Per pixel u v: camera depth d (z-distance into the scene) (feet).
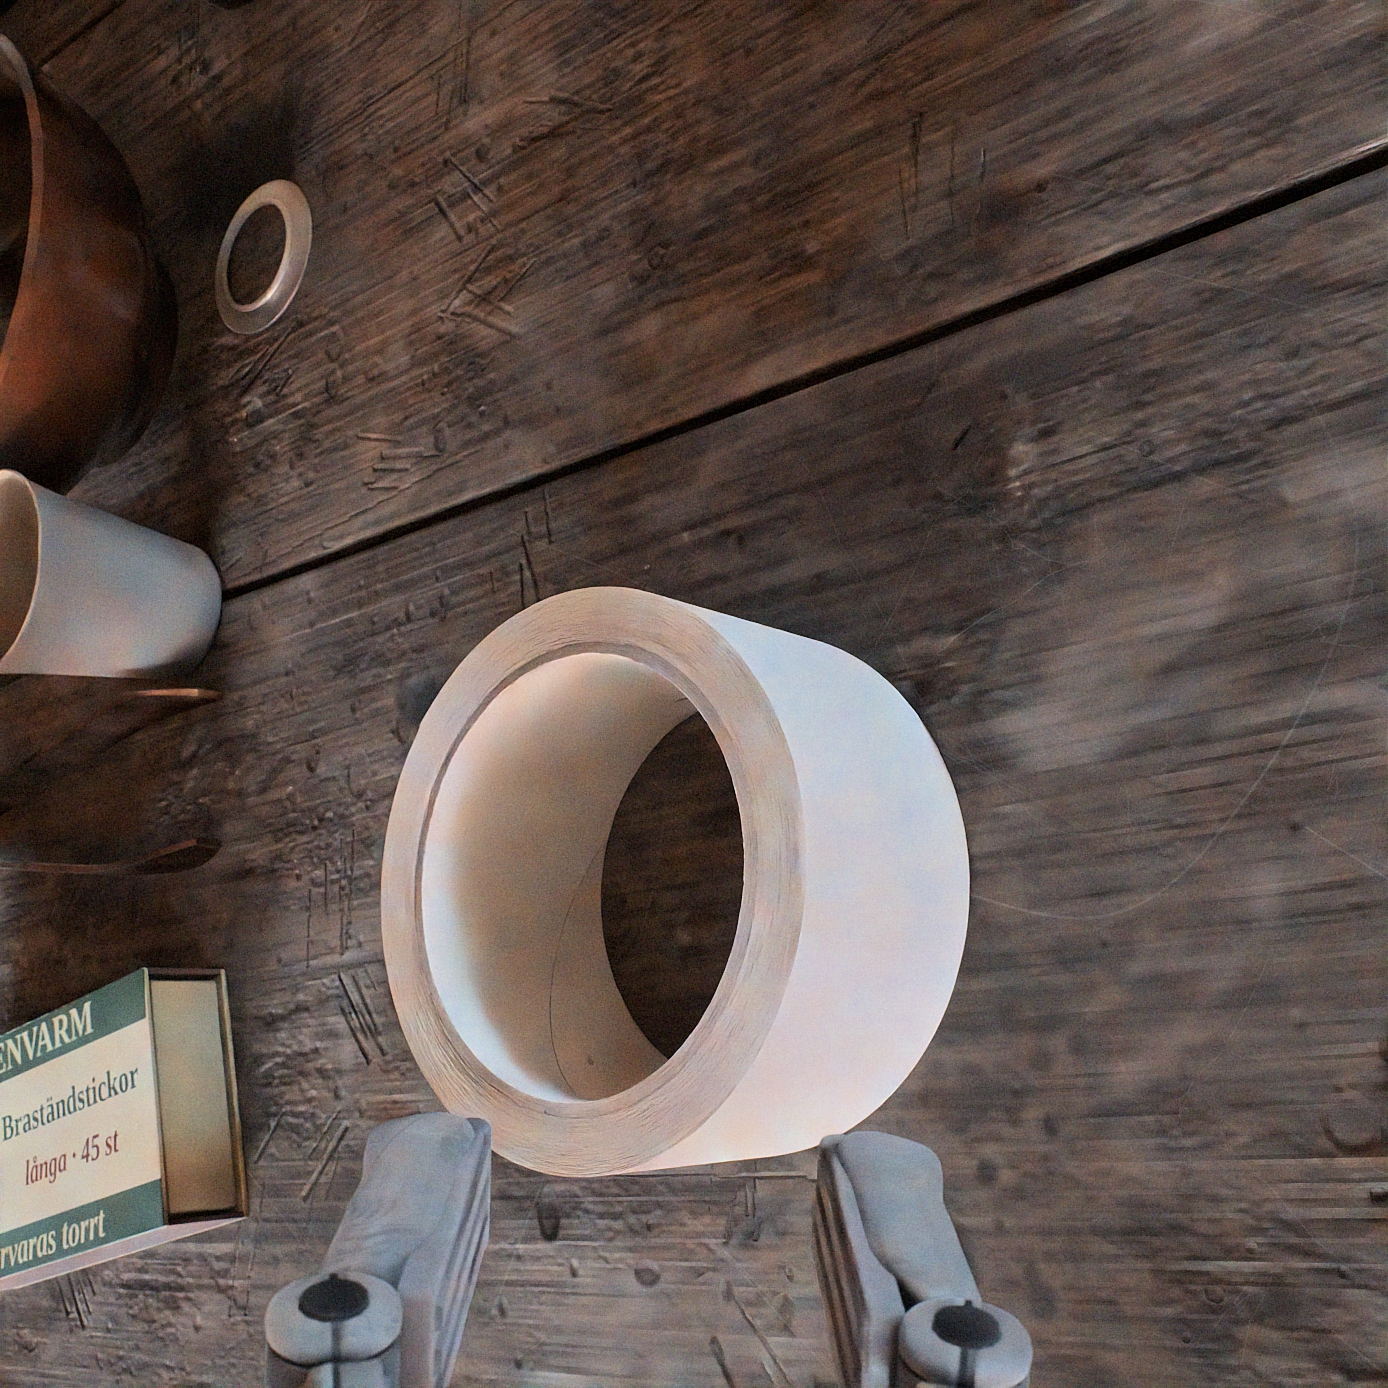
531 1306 1.113
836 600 1.032
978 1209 0.910
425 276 1.345
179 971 1.351
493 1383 1.125
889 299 1.038
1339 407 0.843
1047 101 0.984
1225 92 0.909
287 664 1.392
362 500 1.357
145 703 1.439
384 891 1.024
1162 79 0.936
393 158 1.396
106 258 1.405
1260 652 0.852
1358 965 0.798
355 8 1.464
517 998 1.025
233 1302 1.318
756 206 1.121
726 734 0.865
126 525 1.410
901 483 1.012
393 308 1.367
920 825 0.911
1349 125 0.861
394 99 1.407
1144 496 0.906
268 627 1.416
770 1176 1.003
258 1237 1.310
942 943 0.920
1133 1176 0.856
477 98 1.335
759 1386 0.986
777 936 0.826
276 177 1.507
